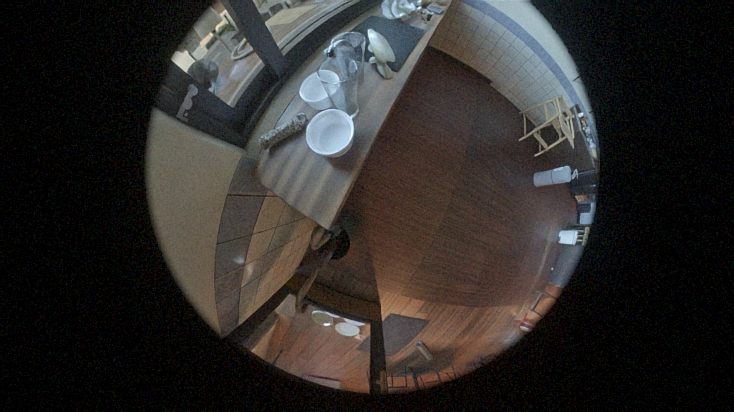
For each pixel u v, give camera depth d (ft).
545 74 2.335
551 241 3.484
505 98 4.912
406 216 4.011
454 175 4.225
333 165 0.935
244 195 0.921
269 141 0.888
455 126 4.533
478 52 3.958
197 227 0.465
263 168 0.929
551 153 3.848
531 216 3.870
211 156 0.529
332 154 0.802
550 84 2.425
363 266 3.730
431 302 3.419
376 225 3.966
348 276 3.659
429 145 4.395
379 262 3.757
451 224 3.948
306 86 0.934
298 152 0.951
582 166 2.193
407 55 1.112
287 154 0.948
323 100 0.875
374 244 3.863
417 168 4.263
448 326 3.090
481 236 3.837
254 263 1.256
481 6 2.075
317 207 0.885
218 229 0.673
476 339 2.648
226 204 0.737
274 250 1.732
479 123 4.584
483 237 3.827
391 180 4.198
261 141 0.862
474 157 4.336
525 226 3.804
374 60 0.998
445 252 3.782
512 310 2.847
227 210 0.756
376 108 1.010
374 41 0.787
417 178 4.209
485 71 4.555
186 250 0.336
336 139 0.945
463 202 4.067
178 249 0.266
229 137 0.770
